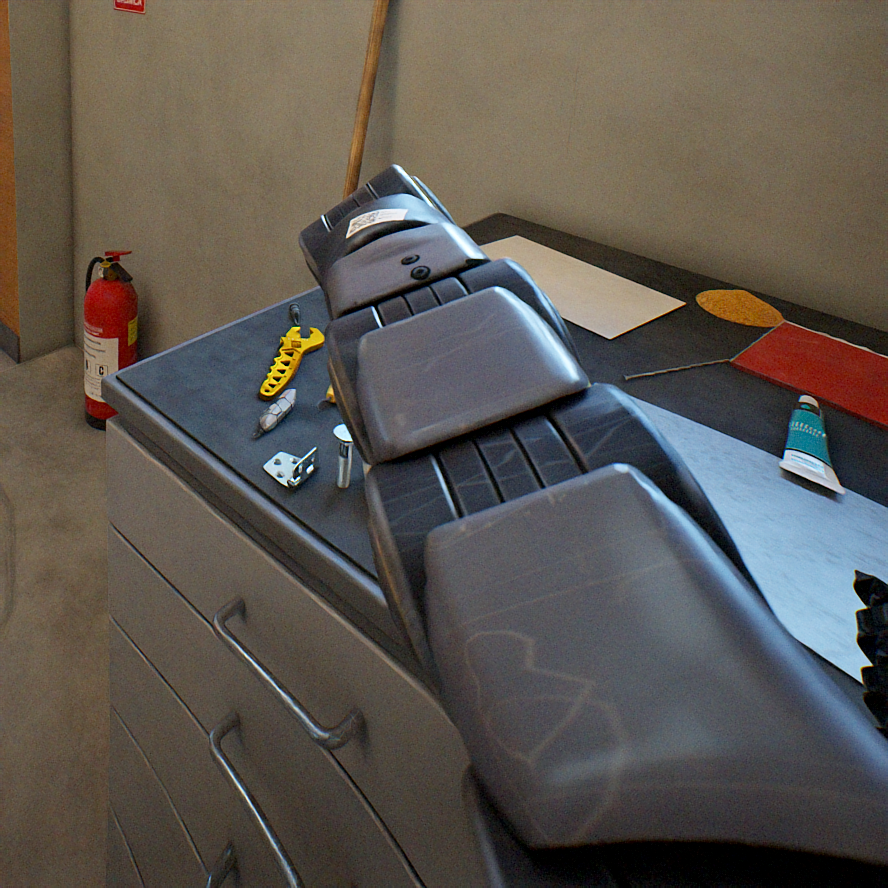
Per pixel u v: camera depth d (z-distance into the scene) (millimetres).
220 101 1856
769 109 1004
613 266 1091
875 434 748
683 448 698
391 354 194
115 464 809
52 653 1480
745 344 883
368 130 1523
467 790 126
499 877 115
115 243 2318
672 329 916
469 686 126
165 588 766
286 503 631
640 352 864
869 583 426
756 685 117
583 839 113
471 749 124
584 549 134
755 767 113
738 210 1047
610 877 113
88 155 2371
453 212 1401
